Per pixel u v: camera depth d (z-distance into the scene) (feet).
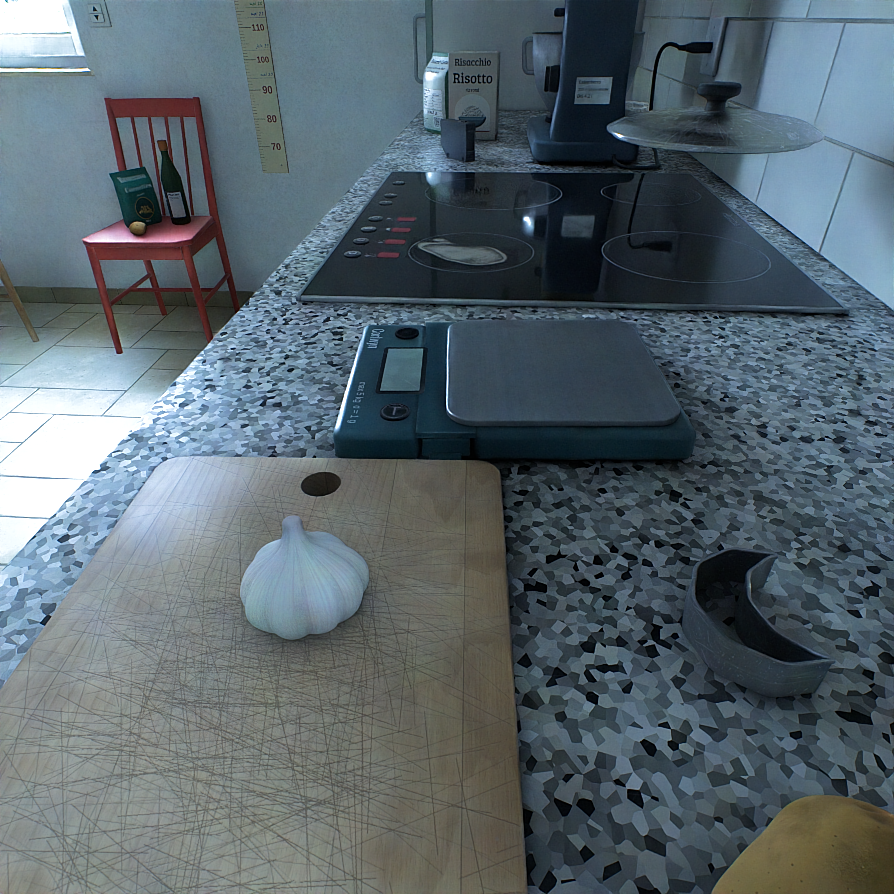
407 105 7.765
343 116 7.900
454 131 3.796
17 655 0.882
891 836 0.529
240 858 0.614
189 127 8.134
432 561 0.945
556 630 0.909
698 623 0.859
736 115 1.897
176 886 0.595
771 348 1.662
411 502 1.060
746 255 2.244
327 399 1.465
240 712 0.743
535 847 0.672
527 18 5.485
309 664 0.797
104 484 1.205
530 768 0.743
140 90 7.928
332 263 2.218
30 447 6.481
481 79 4.252
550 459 1.228
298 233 8.827
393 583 0.909
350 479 1.115
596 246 2.349
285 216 8.702
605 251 2.298
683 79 4.115
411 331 1.560
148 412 1.424
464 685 0.770
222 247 8.619
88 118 8.176
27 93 8.063
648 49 5.167
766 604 0.944
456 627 0.843
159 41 7.593
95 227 9.033
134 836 0.631
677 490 1.172
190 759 0.696
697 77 3.818
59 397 7.332
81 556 1.044
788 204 2.545
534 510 1.129
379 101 7.766
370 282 2.056
